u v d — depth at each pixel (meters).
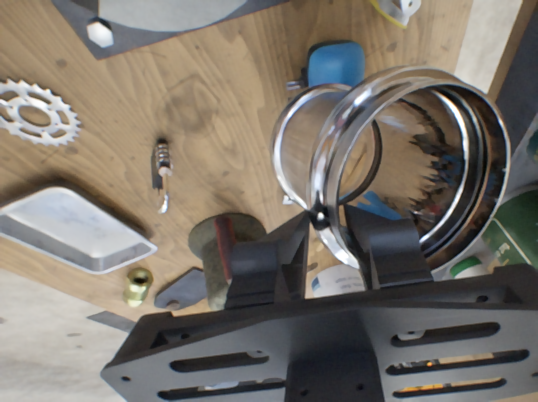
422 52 0.377
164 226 0.484
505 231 0.266
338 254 0.190
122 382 0.097
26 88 0.276
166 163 0.342
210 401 0.105
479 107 0.162
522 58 0.160
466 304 0.082
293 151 0.234
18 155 0.326
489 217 0.190
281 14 0.296
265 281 0.114
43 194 0.341
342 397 0.080
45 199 0.375
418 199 0.255
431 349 0.090
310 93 0.271
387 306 0.079
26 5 0.236
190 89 0.326
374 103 0.145
